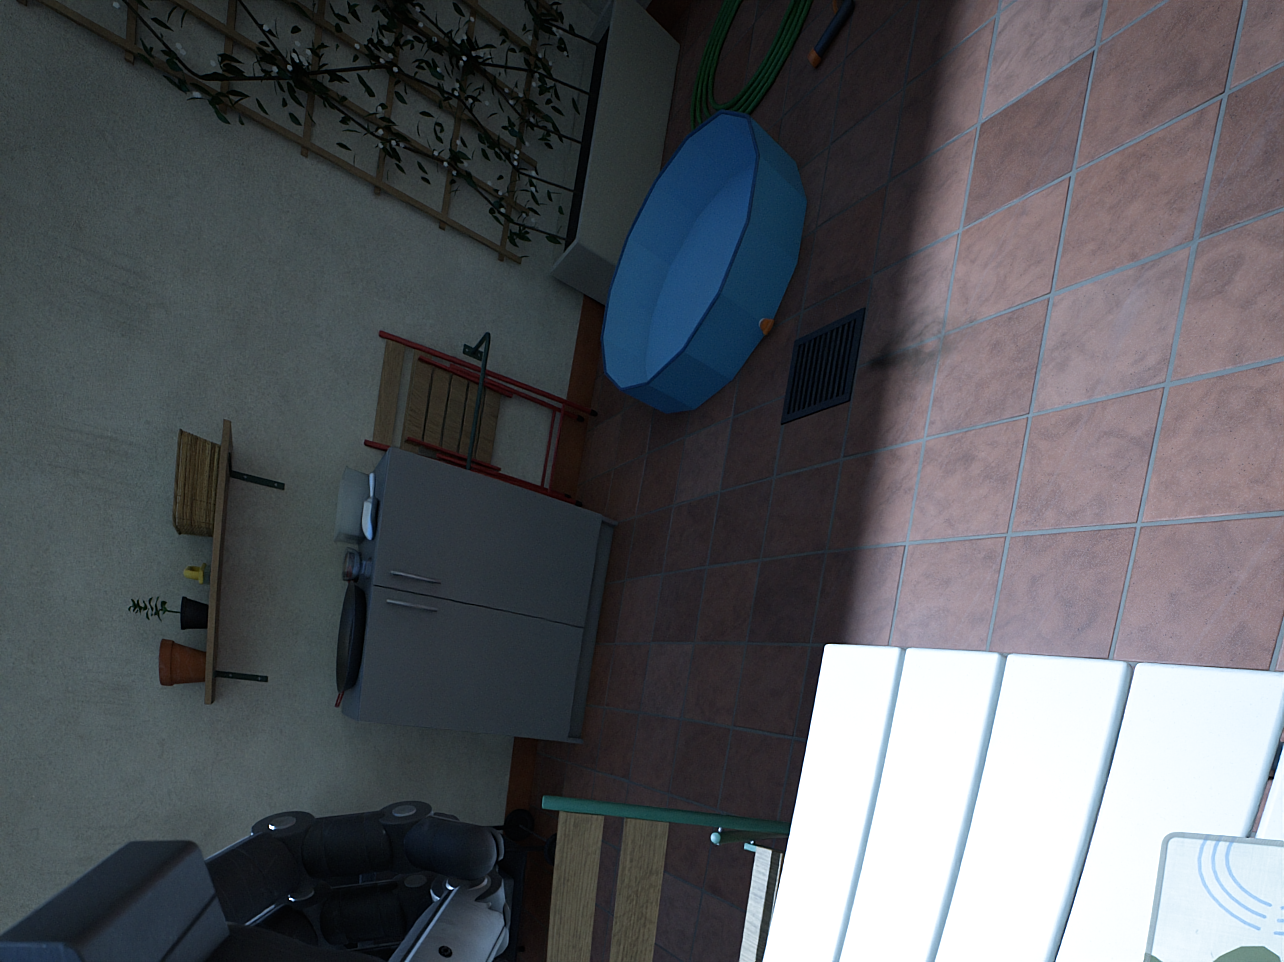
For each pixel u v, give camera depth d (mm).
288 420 1884
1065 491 1022
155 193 1489
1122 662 394
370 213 1811
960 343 1163
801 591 1564
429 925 155
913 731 536
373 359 1971
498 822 2835
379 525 1809
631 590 2213
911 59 1195
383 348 1977
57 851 1835
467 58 1782
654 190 1763
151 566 1784
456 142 1818
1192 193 813
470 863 161
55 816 1807
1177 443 871
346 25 1594
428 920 158
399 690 1992
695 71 1869
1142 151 861
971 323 1141
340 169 1720
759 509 1678
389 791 2496
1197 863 357
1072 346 987
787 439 1580
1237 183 765
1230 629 835
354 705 2019
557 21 1857
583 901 995
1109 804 405
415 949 146
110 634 1770
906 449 1290
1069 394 1000
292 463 1934
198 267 1605
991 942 479
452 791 2662
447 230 1959
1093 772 413
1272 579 786
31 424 1499
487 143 1887
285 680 2138
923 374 1240
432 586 1952
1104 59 888
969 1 1074
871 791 575
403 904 175
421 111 1786
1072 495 1013
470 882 175
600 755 2382
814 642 1536
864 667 576
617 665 2286
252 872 141
